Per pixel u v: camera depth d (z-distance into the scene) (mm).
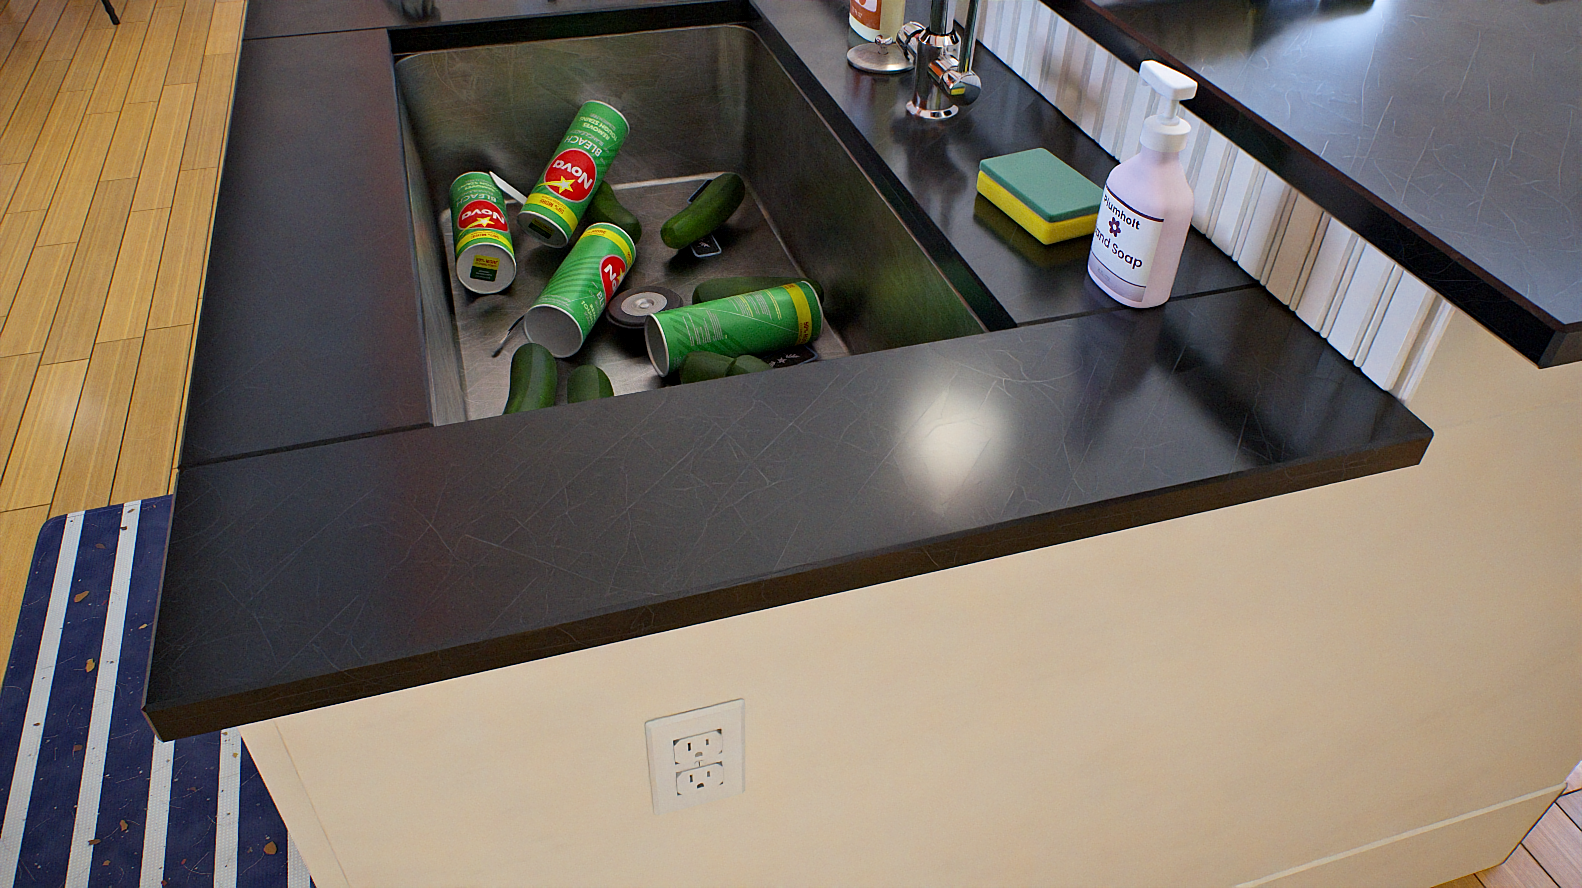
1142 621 867
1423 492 870
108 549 1899
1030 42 1180
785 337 1185
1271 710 1027
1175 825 1124
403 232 945
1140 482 722
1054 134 1113
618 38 1384
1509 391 819
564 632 633
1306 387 803
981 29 1279
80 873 1459
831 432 755
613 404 773
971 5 1013
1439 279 709
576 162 1351
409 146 1214
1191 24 988
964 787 947
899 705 839
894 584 746
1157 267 848
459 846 786
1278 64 921
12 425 2149
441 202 1426
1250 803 1145
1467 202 745
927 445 746
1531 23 1005
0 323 2405
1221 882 1258
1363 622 974
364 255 916
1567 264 686
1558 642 1121
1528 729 1244
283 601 633
